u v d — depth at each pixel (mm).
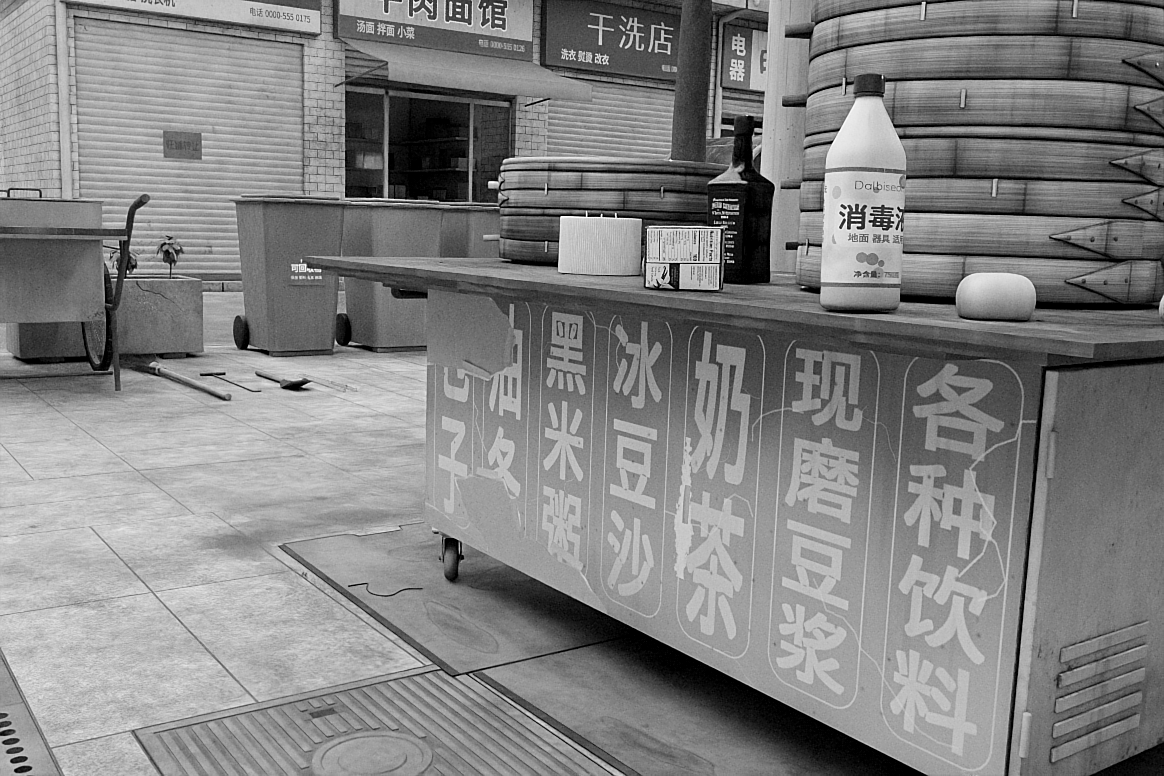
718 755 1684
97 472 3375
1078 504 1263
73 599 2275
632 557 1833
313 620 2202
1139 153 1453
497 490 2173
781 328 1306
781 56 3028
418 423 4360
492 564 2585
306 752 1665
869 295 1252
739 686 1941
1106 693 1349
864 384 1416
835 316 1226
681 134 7986
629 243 2005
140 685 1875
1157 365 1319
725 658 1662
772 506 1563
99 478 3303
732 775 1624
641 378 1786
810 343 1487
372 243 6455
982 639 1297
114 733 1703
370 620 2212
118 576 2427
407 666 1991
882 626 1416
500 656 2040
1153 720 1434
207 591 2350
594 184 2267
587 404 1911
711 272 1574
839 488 1461
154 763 1623
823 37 1597
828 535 1481
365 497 3182
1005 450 1257
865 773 1643
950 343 1120
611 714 1813
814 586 1507
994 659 1285
